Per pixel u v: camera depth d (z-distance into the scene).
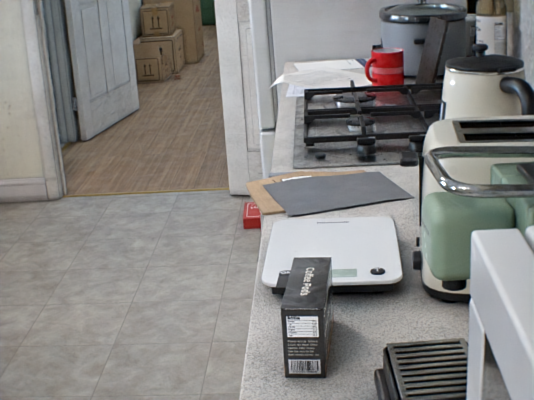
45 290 3.379
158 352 2.849
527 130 1.011
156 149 5.264
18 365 2.813
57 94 5.463
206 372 2.707
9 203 4.454
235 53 4.083
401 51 2.147
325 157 1.613
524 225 0.682
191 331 2.979
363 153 1.593
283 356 0.881
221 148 5.187
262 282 1.059
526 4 2.000
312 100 2.076
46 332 3.032
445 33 2.092
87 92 5.542
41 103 4.294
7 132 4.369
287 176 1.491
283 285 0.913
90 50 5.568
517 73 1.257
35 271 3.568
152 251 3.700
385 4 2.576
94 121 5.652
